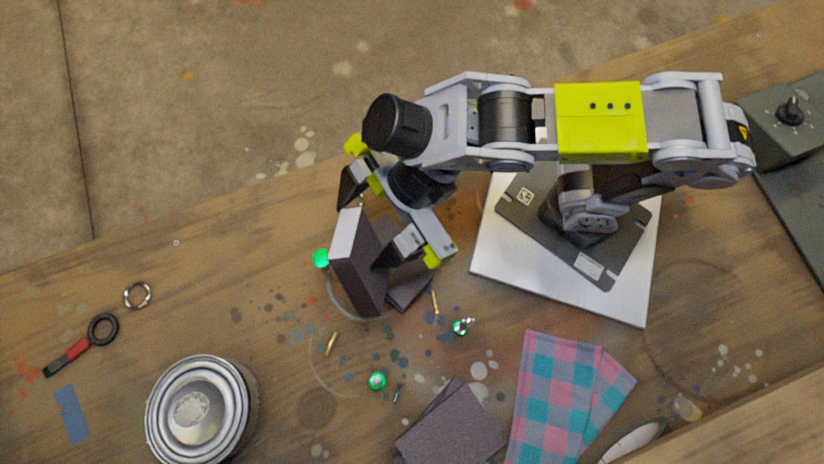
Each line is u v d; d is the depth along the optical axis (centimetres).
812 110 96.0
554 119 63.1
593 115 62.2
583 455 82.7
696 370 87.4
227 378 74.4
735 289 92.3
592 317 90.0
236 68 202.4
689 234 95.5
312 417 83.7
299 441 82.4
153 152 189.6
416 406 84.6
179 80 200.0
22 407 83.2
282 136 192.9
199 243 92.9
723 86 106.5
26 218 180.1
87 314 88.3
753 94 99.5
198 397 73.9
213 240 93.2
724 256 94.3
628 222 93.6
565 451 81.7
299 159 189.9
